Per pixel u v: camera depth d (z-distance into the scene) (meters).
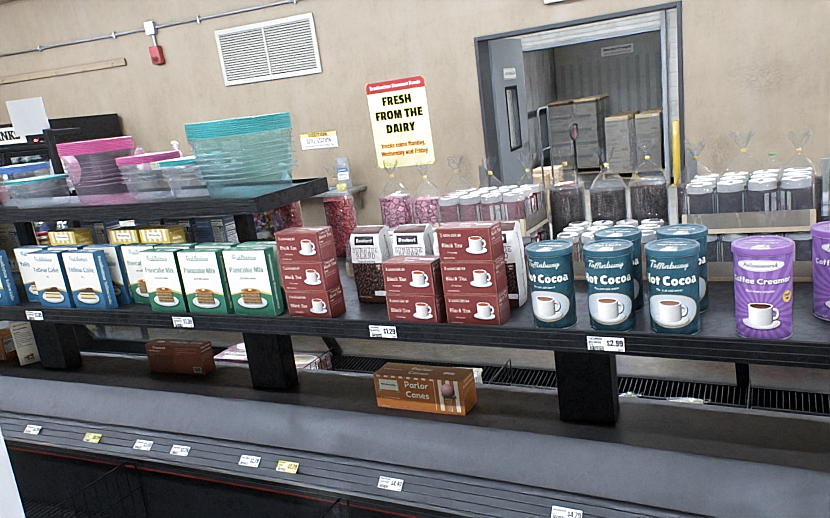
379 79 5.738
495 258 1.528
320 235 1.717
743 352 1.305
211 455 2.244
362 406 2.124
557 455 1.786
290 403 2.216
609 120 11.420
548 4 4.983
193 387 2.458
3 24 7.511
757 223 1.608
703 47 4.626
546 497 1.748
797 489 1.545
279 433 2.180
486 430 1.893
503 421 1.918
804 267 1.594
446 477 1.884
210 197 2.220
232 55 6.326
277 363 2.317
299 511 2.218
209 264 1.889
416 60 5.546
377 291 1.843
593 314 1.449
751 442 1.677
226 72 6.399
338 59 5.858
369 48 5.702
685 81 4.726
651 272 1.371
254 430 2.226
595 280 1.418
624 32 10.172
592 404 1.843
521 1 5.060
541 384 2.926
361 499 1.950
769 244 1.297
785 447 1.643
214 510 2.403
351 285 2.067
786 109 4.518
